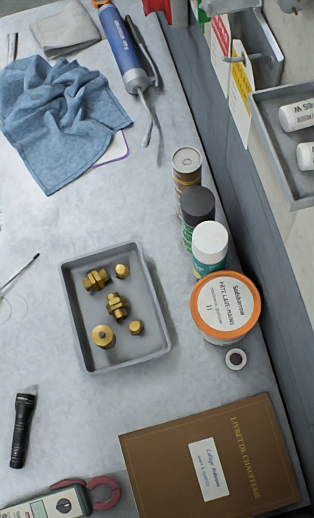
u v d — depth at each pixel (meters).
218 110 0.883
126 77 1.173
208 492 0.891
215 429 0.929
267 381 0.963
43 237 1.111
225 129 0.869
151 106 1.201
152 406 0.968
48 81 1.194
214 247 0.853
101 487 0.924
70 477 0.936
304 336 0.692
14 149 1.198
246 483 0.890
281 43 0.479
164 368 0.991
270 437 0.914
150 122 1.141
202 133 1.130
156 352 0.999
